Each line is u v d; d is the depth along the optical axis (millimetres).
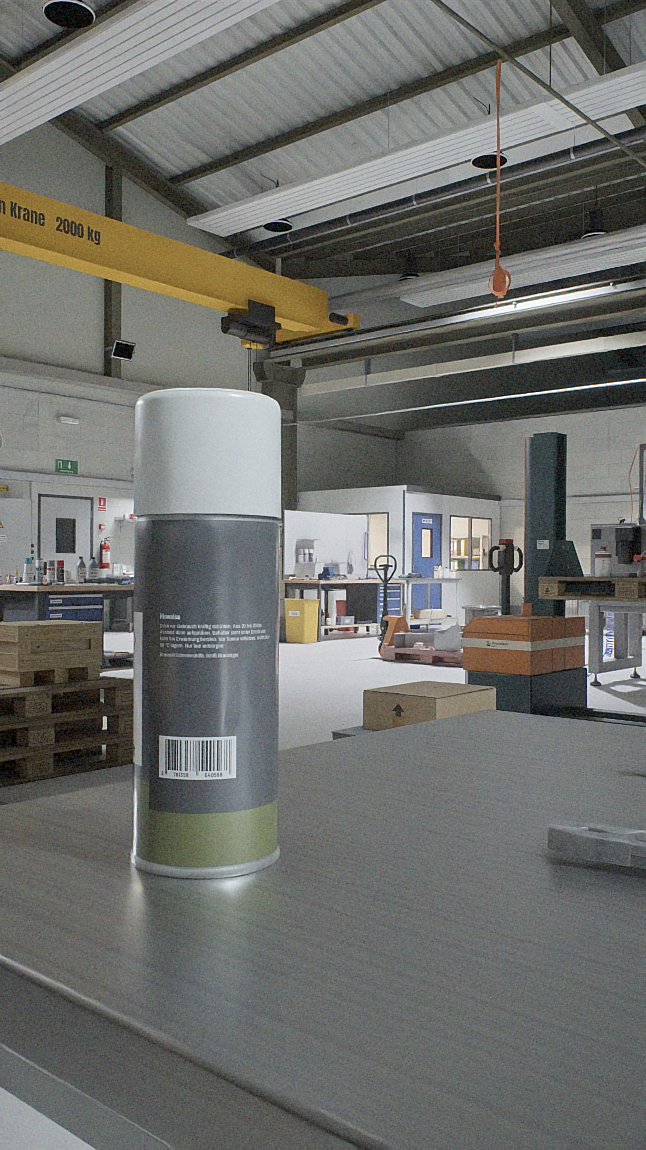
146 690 406
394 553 17316
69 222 13050
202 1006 282
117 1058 275
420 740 721
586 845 414
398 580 14915
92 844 445
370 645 13081
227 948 325
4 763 4900
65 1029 292
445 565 18126
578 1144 215
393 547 17331
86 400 15133
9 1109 1845
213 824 398
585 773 608
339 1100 232
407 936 336
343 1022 272
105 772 4877
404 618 11261
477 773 606
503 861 424
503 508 19528
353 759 648
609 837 413
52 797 535
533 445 6677
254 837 407
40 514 14607
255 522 407
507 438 19474
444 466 20456
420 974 305
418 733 752
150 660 404
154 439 403
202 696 397
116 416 15635
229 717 400
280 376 18279
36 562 8056
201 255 14828
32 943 328
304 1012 278
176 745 398
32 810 506
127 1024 273
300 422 17400
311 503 18611
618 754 672
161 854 401
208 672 397
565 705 6698
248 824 405
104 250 13481
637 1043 261
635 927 346
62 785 4581
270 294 15968
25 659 4843
